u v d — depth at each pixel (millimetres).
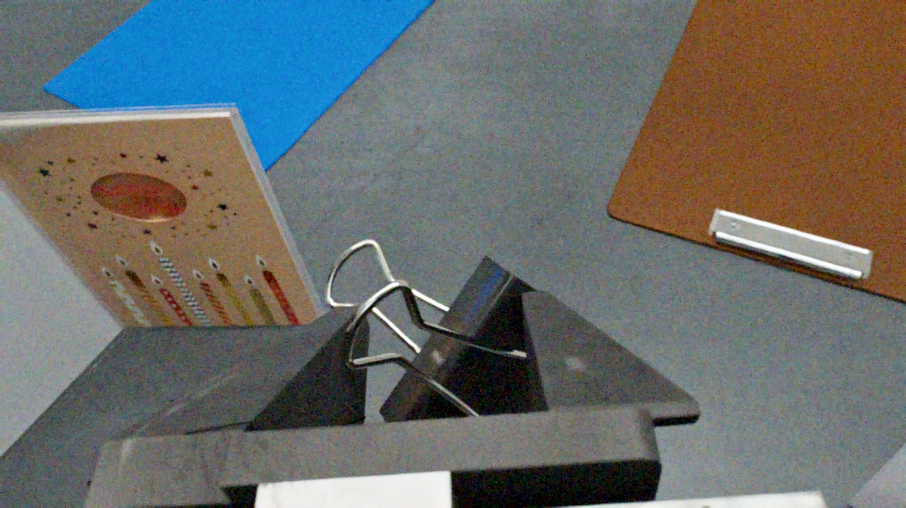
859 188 514
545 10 652
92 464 449
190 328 498
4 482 447
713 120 560
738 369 450
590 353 128
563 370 118
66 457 453
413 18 656
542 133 571
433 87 609
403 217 536
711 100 571
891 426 424
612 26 633
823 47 594
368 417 452
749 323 467
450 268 508
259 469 93
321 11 672
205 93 623
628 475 93
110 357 490
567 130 571
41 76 657
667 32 624
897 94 560
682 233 505
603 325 474
